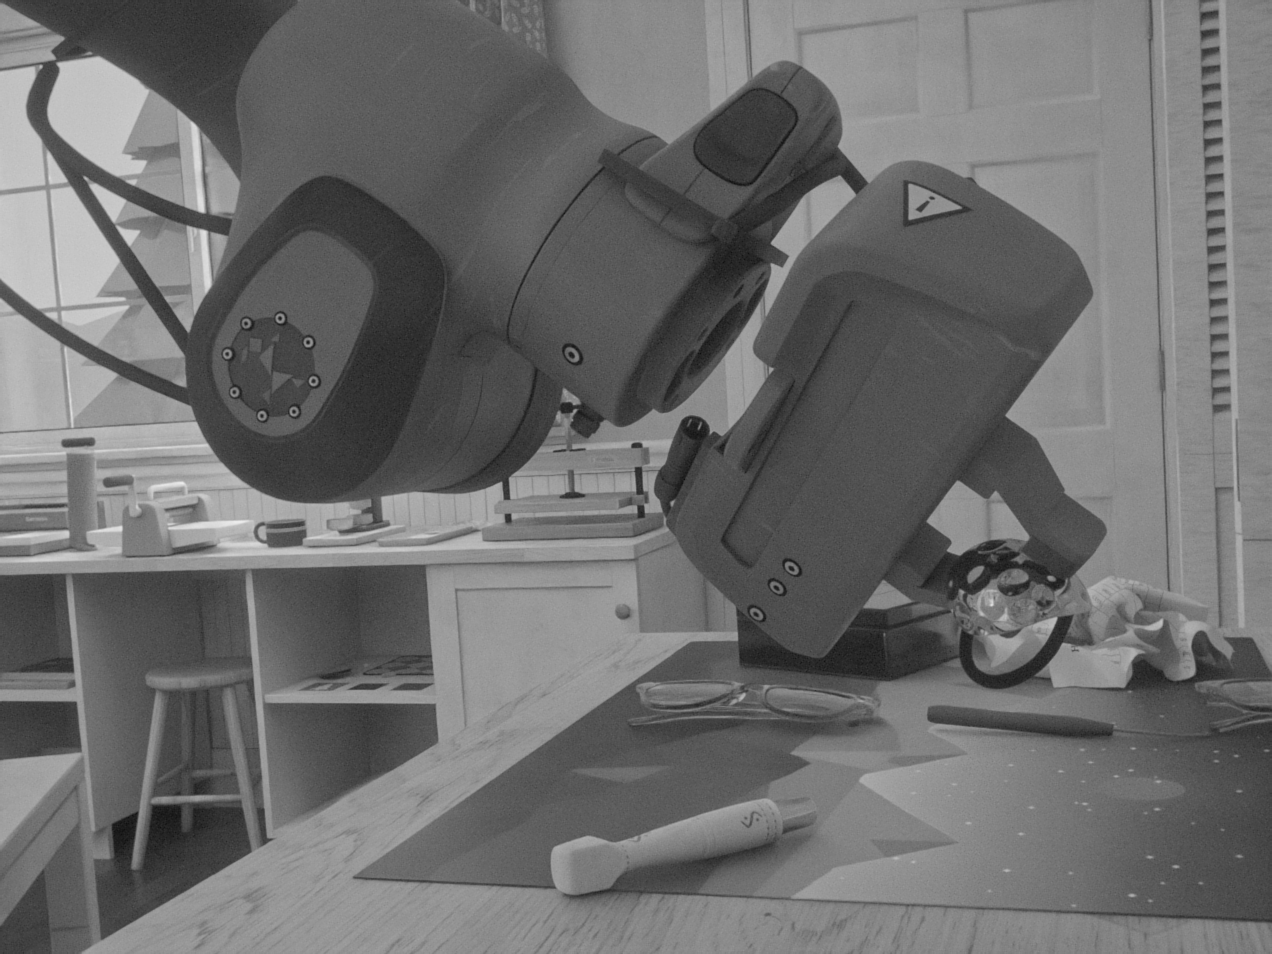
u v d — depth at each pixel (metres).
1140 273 3.308
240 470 0.514
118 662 3.763
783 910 0.545
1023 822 0.628
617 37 3.616
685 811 0.675
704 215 0.456
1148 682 0.878
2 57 4.206
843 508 0.491
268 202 0.506
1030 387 3.406
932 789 0.685
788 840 0.624
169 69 0.599
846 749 0.767
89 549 3.745
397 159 0.484
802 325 0.441
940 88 3.401
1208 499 2.231
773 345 0.448
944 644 0.973
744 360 3.581
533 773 0.759
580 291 0.471
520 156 0.479
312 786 3.679
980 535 3.467
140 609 3.856
